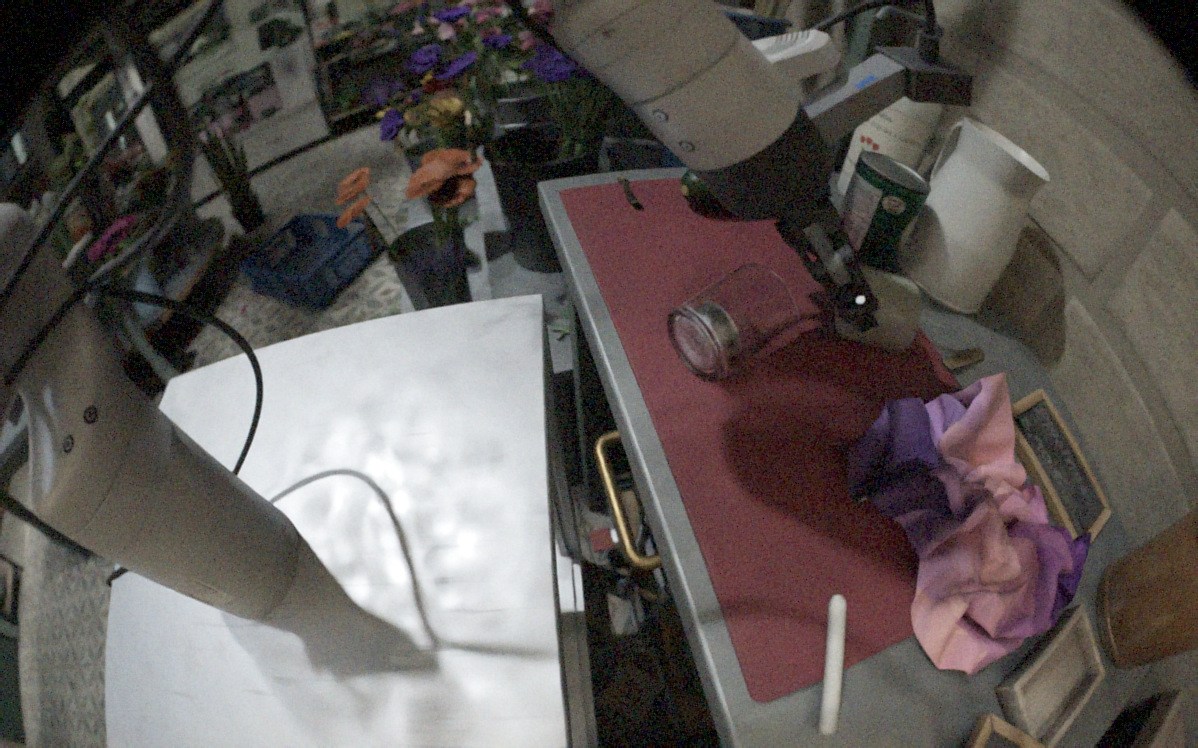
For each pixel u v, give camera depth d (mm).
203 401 351
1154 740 152
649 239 381
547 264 872
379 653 264
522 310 387
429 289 798
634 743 931
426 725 246
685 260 369
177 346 1465
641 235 384
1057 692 210
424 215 1394
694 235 386
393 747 238
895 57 129
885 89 143
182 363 1424
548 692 259
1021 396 331
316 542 293
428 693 255
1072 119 174
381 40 1927
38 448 89
